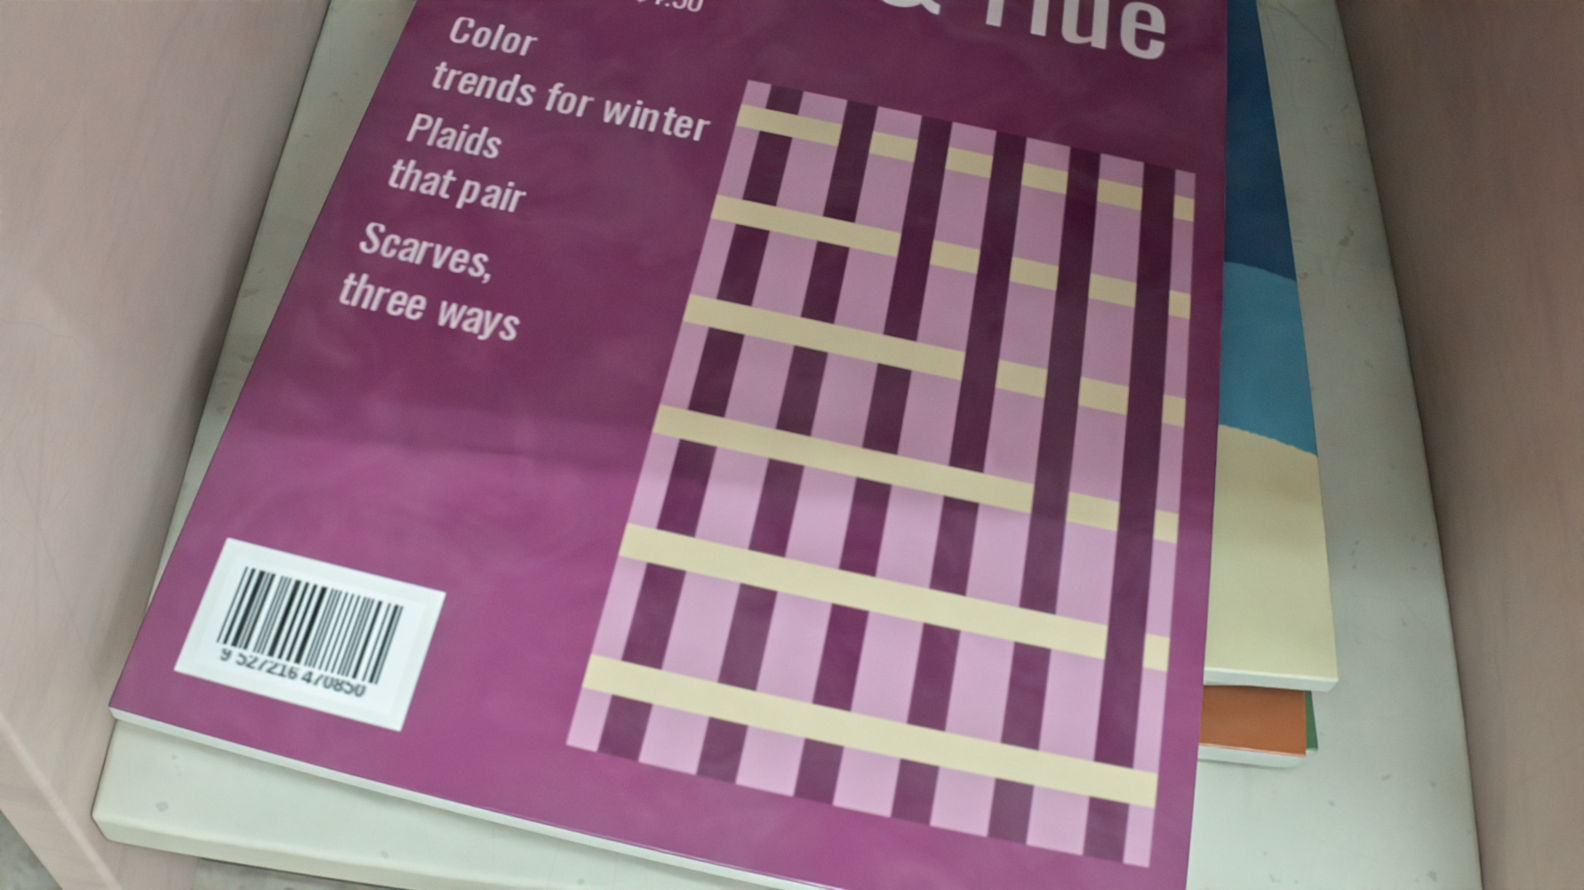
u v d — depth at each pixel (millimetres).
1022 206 404
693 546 346
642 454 359
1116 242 399
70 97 292
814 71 428
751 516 351
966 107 423
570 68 425
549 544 345
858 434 364
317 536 343
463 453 357
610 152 409
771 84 425
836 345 378
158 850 390
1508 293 369
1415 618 376
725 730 322
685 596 339
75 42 291
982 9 445
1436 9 426
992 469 360
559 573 341
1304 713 348
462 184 401
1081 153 416
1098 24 444
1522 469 351
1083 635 337
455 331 375
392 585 337
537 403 365
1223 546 357
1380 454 403
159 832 336
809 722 324
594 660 330
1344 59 487
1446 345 401
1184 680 331
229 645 328
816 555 346
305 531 344
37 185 282
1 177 266
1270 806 347
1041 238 399
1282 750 343
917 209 402
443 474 354
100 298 320
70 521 314
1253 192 419
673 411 365
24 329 283
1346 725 359
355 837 337
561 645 331
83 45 296
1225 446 373
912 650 334
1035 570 345
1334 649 342
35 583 298
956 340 380
